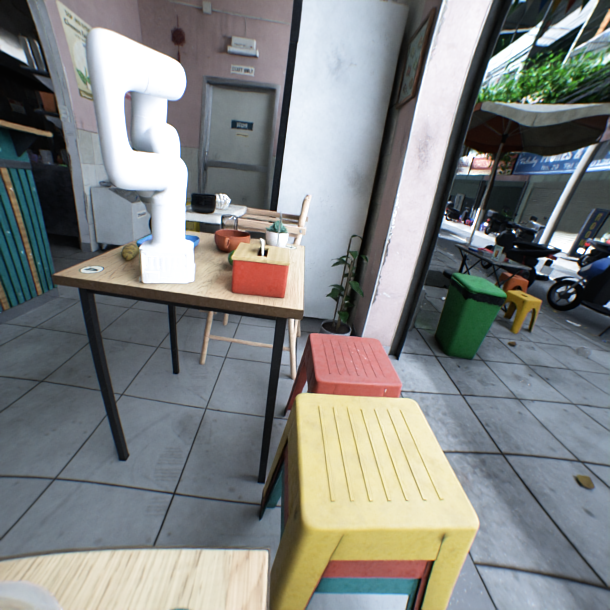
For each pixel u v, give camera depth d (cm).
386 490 41.2
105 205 268.7
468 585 74.1
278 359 71.7
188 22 300.1
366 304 171.6
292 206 177.1
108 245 311.1
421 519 37.5
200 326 184.0
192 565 19.0
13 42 344.9
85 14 234.0
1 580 17.7
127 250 73.5
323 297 202.3
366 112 153.8
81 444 95.0
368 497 40.0
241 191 392.8
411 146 128.9
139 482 86.9
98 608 16.9
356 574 40.5
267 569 19.5
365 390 85.0
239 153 371.7
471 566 78.0
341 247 187.6
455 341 186.6
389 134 159.5
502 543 84.8
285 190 173.0
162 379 133.9
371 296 163.5
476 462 112.0
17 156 146.8
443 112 122.1
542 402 155.6
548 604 74.5
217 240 90.5
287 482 51.4
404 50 145.4
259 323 199.1
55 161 436.2
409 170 133.5
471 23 108.8
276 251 69.1
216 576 18.6
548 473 111.0
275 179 170.5
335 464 44.9
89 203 267.5
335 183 171.0
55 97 230.1
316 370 87.2
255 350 169.1
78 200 261.1
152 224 63.2
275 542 77.3
